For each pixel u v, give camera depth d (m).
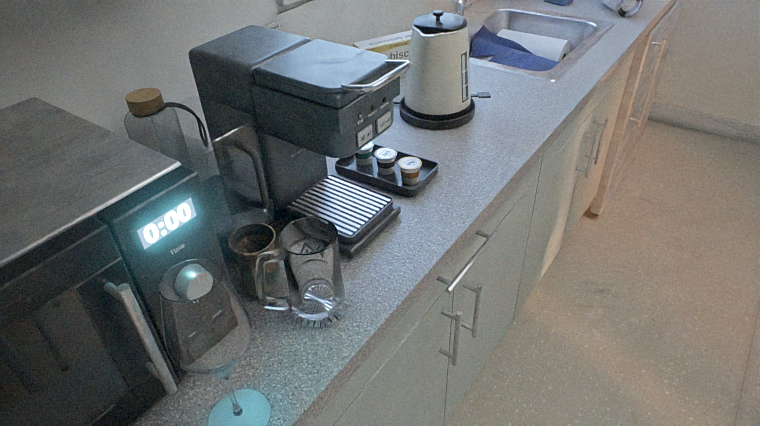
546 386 1.716
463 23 1.129
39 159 0.627
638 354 1.801
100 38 0.908
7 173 0.605
